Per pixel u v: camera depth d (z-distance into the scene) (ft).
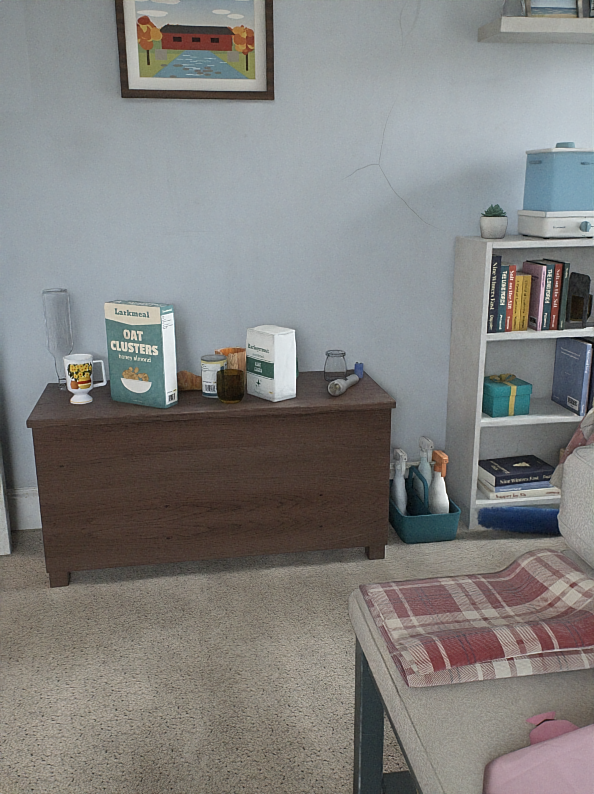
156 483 6.919
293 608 6.688
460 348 8.159
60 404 6.997
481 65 7.769
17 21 6.998
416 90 7.730
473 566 7.398
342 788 4.729
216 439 6.899
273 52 7.362
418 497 8.199
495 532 8.106
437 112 7.822
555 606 3.643
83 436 6.692
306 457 7.090
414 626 3.571
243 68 7.385
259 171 7.690
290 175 7.750
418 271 8.238
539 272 7.684
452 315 8.344
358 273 8.136
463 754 2.866
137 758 4.983
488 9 7.637
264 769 4.882
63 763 4.950
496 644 3.271
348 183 7.866
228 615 6.587
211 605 6.743
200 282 7.889
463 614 3.666
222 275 7.907
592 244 7.538
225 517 7.119
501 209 7.751
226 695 5.574
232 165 7.632
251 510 7.143
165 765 4.922
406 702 3.196
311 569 7.352
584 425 4.927
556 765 2.626
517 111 7.953
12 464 8.081
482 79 7.808
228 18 7.248
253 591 6.967
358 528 7.377
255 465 7.029
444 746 2.919
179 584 7.096
